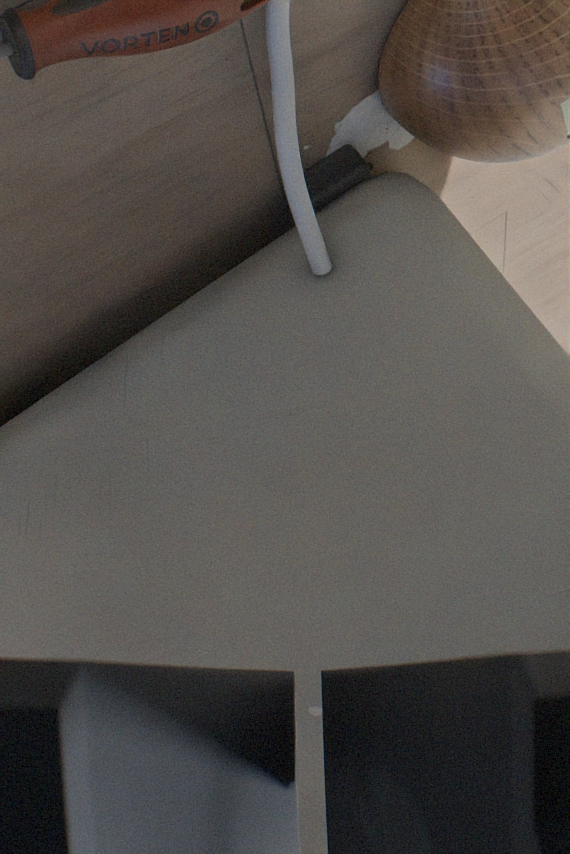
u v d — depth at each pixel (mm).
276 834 95
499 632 356
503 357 400
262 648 356
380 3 409
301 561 370
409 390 396
